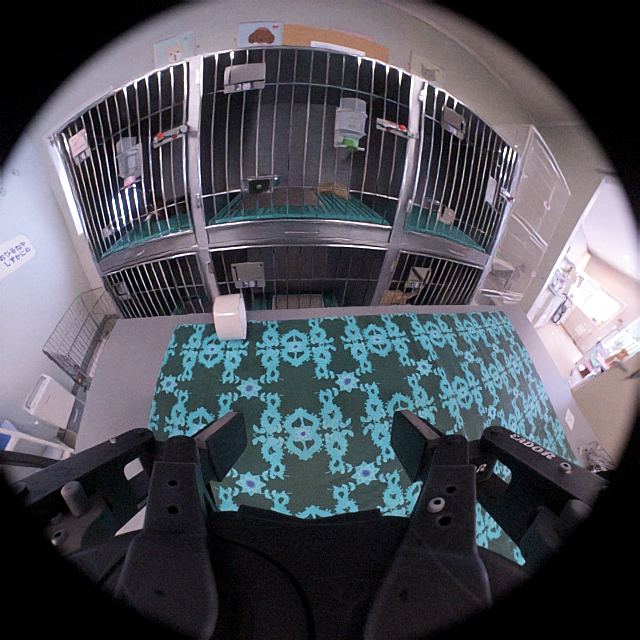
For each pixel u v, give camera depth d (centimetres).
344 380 36.6
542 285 72.7
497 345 43.3
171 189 78.5
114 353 34.3
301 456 26.3
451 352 41.6
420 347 42.7
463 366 38.5
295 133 69.1
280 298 139.4
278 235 56.5
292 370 37.7
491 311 55.9
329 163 84.5
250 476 23.0
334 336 44.0
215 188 54.8
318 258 130.0
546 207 31.8
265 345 41.4
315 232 53.9
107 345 35.4
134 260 51.1
